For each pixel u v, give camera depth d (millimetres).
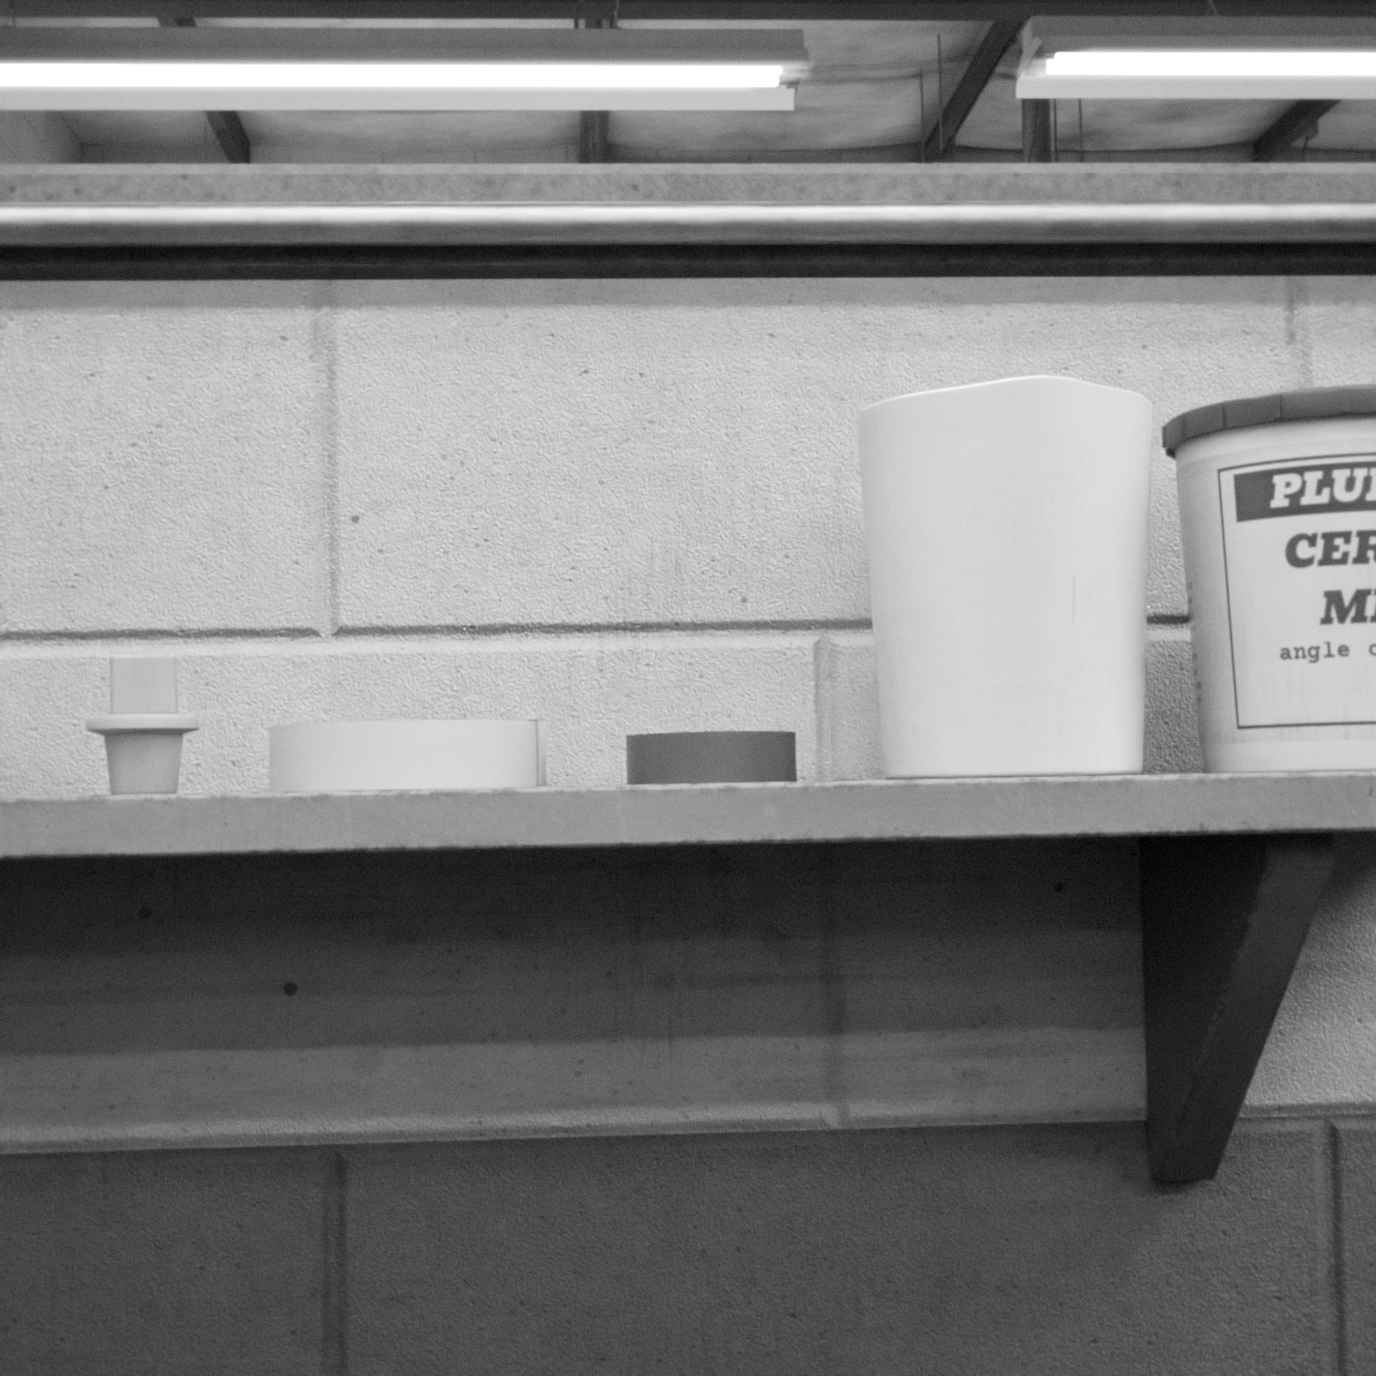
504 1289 869
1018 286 905
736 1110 879
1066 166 913
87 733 871
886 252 902
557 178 895
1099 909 893
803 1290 876
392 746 735
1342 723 754
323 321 886
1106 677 755
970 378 901
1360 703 752
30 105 5537
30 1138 860
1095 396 749
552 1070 875
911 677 766
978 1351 880
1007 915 890
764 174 901
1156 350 907
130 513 876
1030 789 702
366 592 881
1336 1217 892
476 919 876
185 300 883
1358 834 901
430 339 888
